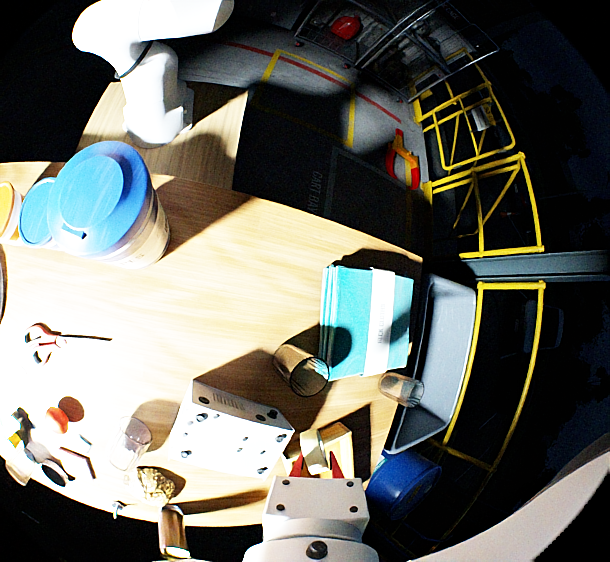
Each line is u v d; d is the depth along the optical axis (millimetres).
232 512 348
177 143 435
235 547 1079
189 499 314
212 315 362
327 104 1491
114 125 362
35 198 162
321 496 120
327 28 1400
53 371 232
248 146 1247
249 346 385
